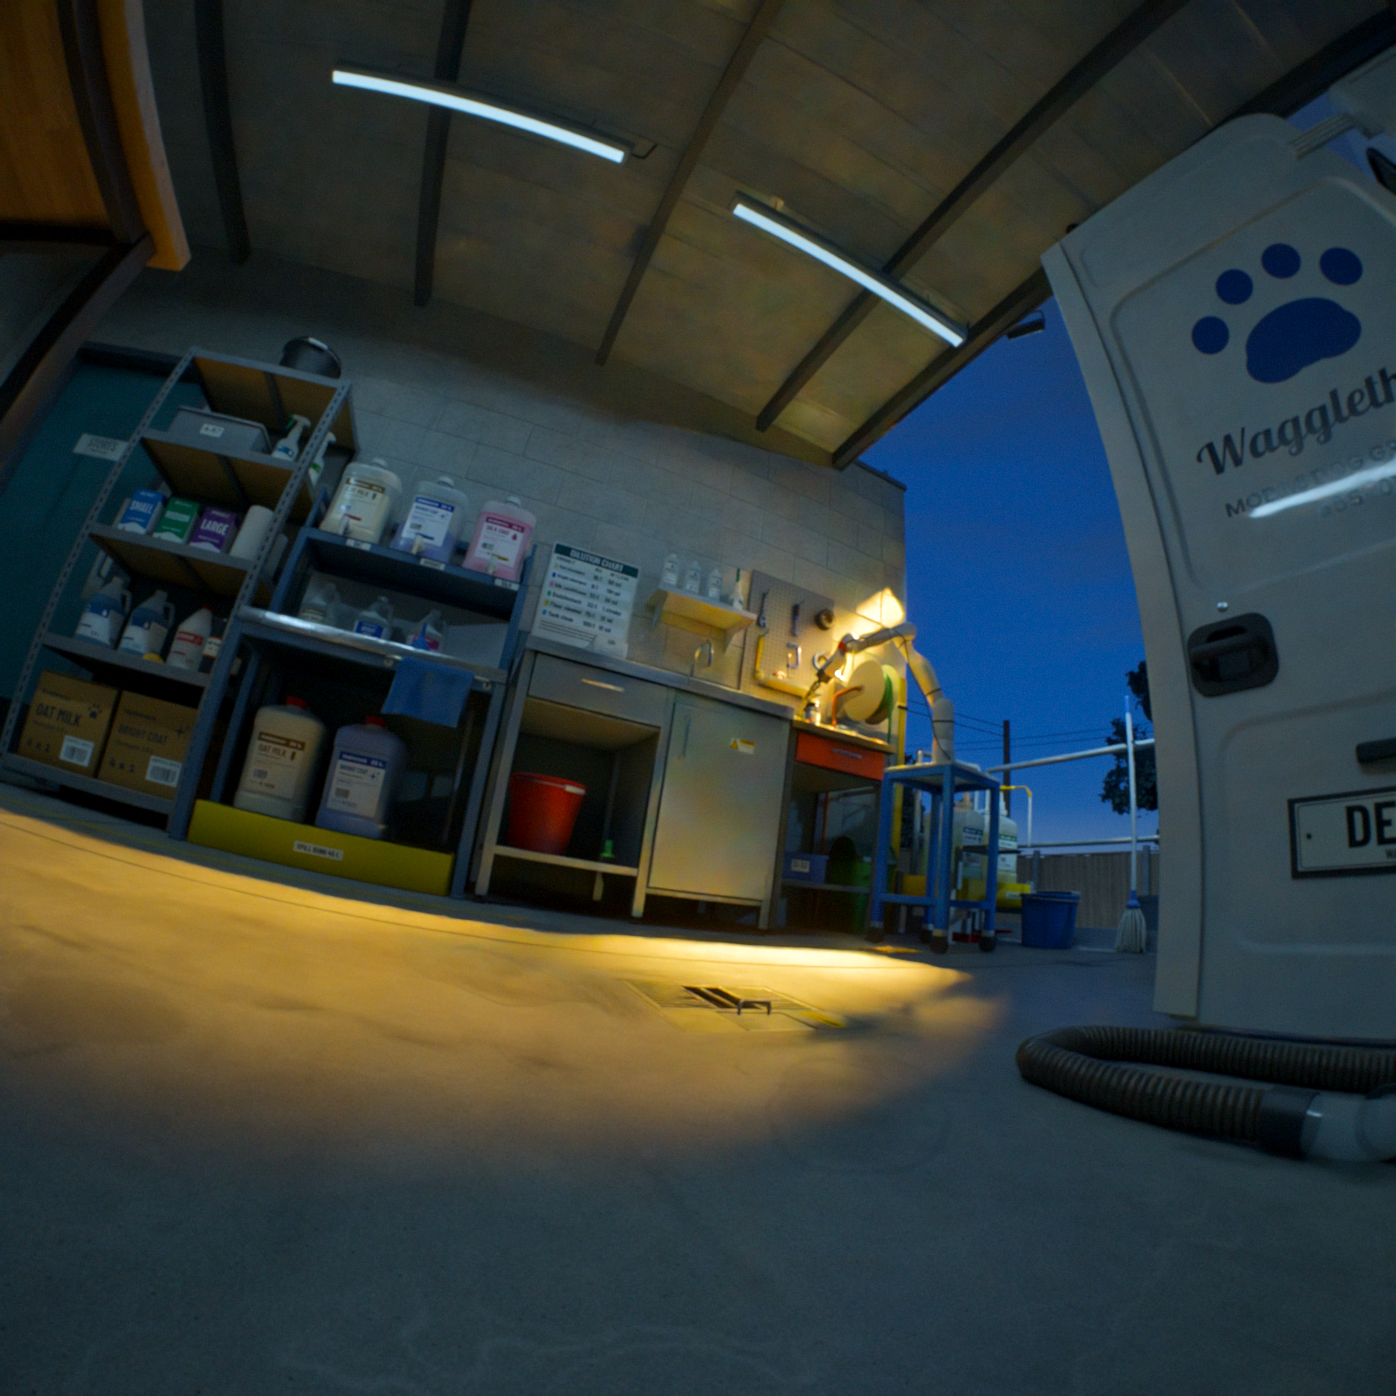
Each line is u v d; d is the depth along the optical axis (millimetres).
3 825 662
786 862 2317
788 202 1957
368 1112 283
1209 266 784
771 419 3153
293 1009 414
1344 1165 201
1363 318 511
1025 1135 353
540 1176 260
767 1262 206
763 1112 397
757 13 1147
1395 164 400
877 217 1945
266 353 2141
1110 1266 178
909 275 2196
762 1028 674
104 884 587
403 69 1374
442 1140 275
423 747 2191
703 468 3033
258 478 1822
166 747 1465
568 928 1430
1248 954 615
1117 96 1147
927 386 2697
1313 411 620
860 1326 160
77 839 813
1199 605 800
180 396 2019
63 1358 53
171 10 804
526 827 1898
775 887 2125
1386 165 426
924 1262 204
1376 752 502
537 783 1919
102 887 569
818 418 3223
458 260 2348
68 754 1306
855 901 2587
